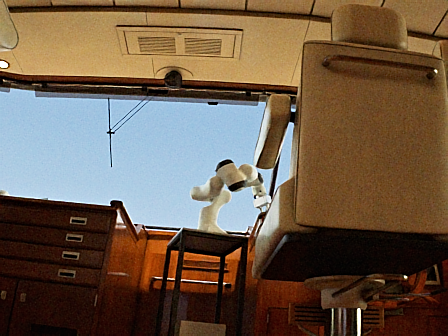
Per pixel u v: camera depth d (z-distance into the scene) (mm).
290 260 1423
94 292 2069
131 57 2634
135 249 2927
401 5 2164
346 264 1384
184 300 3194
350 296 1413
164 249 3375
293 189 1305
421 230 1245
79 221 2243
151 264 3307
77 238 2201
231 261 3351
